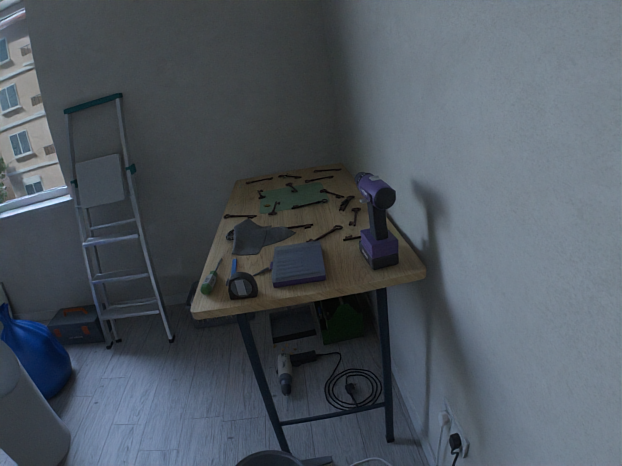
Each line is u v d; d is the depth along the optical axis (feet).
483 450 2.103
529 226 1.440
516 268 1.591
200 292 2.868
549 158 1.224
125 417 4.482
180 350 5.923
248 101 6.022
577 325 1.164
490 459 1.990
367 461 3.630
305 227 3.803
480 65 1.563
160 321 6.814
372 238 2.852
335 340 5.695
